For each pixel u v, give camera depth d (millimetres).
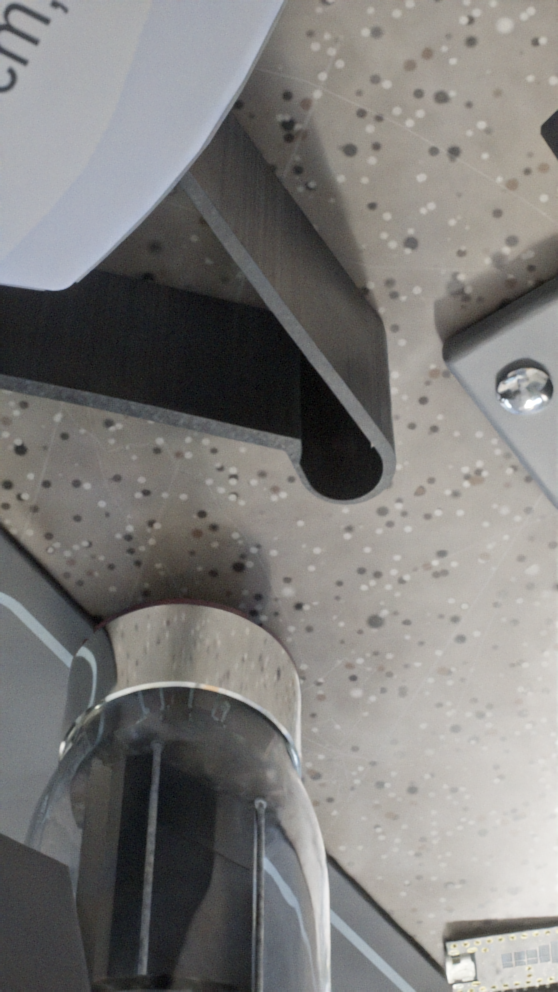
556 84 303
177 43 156
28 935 101
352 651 373
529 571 361
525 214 317
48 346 303
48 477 349
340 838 404
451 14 296
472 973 424
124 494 351
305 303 295
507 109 306
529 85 303
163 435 344
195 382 305
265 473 348
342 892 411
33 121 160
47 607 364
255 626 352
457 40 299
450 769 392
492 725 385
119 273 324
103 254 170
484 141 309
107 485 350
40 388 295
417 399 339
